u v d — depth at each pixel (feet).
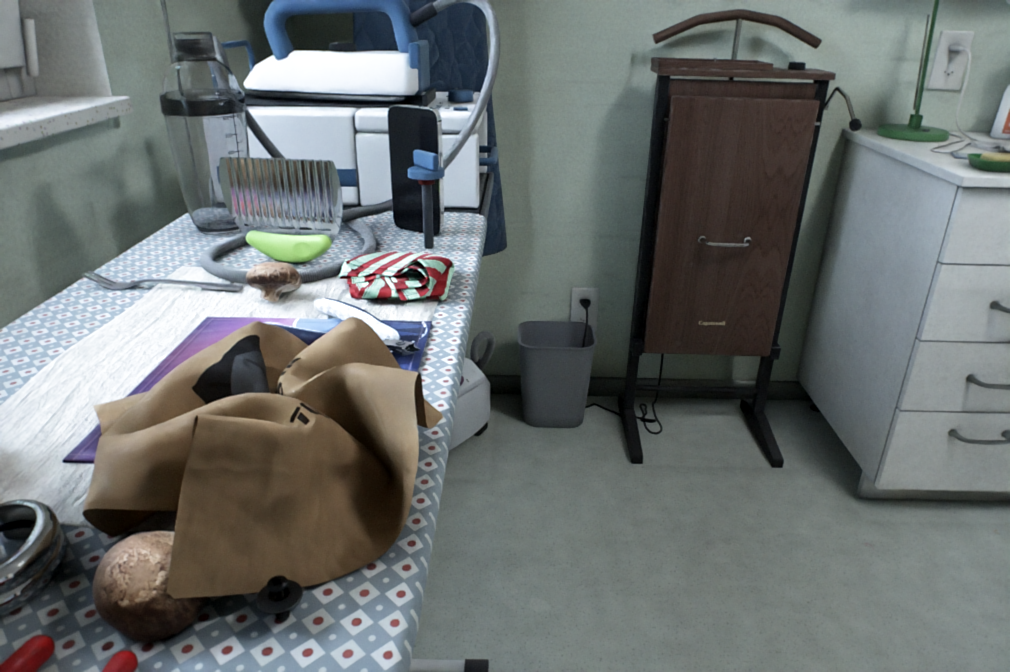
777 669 4.471
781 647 4.626
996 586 5.135
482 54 5.577
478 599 4.970
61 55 3.341
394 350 1.810
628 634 4.710
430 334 1.965
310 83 3.218
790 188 5.887
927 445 5.550
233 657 0.989
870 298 5.908
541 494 6.048
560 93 6.306
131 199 3.614
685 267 6.201
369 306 2.134
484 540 5.519
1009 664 4.516
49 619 1.043
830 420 6.620
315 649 1.004
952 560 5.377
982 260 4.894
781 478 6.297
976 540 5.583
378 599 1.091
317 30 6.118
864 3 5.947
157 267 2.424
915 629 4.770
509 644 4.623
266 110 3.072
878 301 5.774
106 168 3.388
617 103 6.333
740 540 5.557
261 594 1.035
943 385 5.320
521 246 6.921
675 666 4.484
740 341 6.499
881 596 5.039
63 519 1.241
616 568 5.263
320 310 2.046
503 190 6.688
